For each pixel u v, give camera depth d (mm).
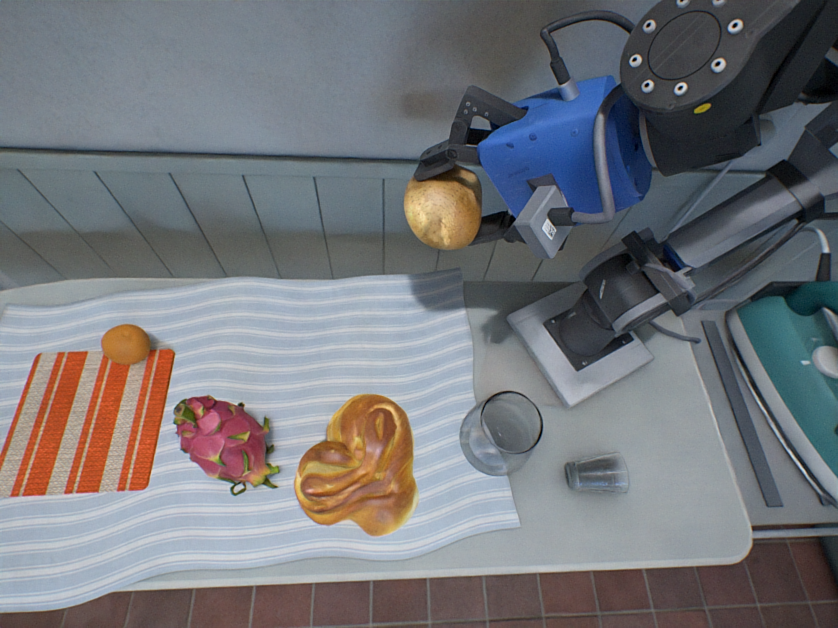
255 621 1191
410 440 527
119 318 607
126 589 474
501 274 864
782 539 1380
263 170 606
